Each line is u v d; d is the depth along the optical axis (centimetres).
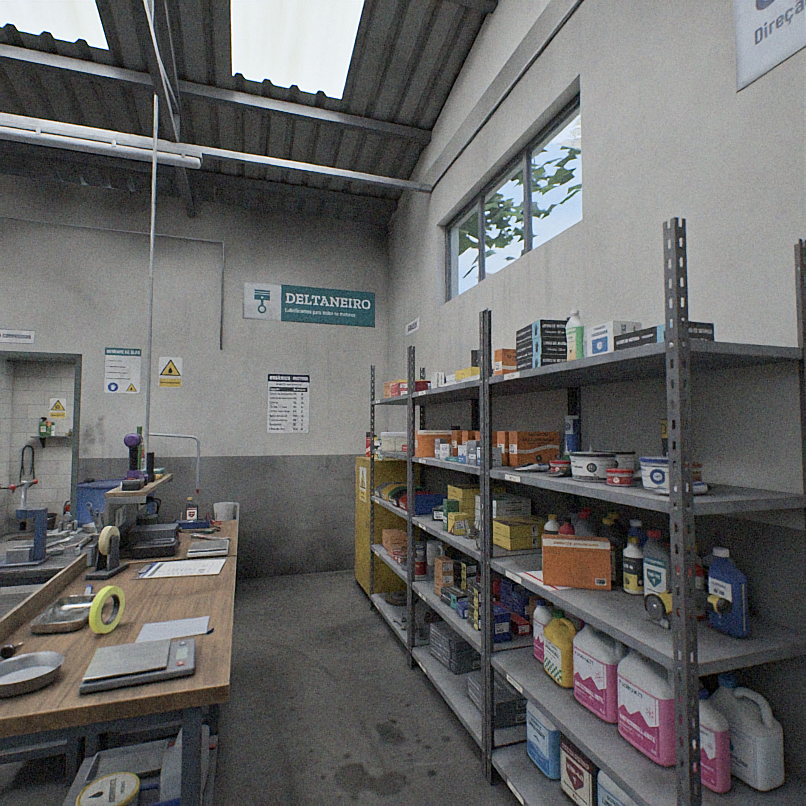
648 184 188.9
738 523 152.4
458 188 359.5
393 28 331.4
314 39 332.3
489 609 205.2
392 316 515.5
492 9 310.5
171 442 459.1
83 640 132.5
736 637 130.6
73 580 184.2
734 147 155.7
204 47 336.0
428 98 387.1
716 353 123.2
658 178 184.4
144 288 458.0
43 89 361.6
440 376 289.0
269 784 201.9
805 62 136.3
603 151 213.2
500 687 233.5
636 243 194.3
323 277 511.1
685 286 119.7
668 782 132.1
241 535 474.4
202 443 467.4
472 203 354.9
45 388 702.3
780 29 142.5
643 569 160.9
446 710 255.0
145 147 340.0
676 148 176.9
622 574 172.8
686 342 119.0
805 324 132.3
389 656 315.1
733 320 155.1
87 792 154.2
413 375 310.3
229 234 483.9
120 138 337.1
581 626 195.7
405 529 415.6
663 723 138.3
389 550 366.6
